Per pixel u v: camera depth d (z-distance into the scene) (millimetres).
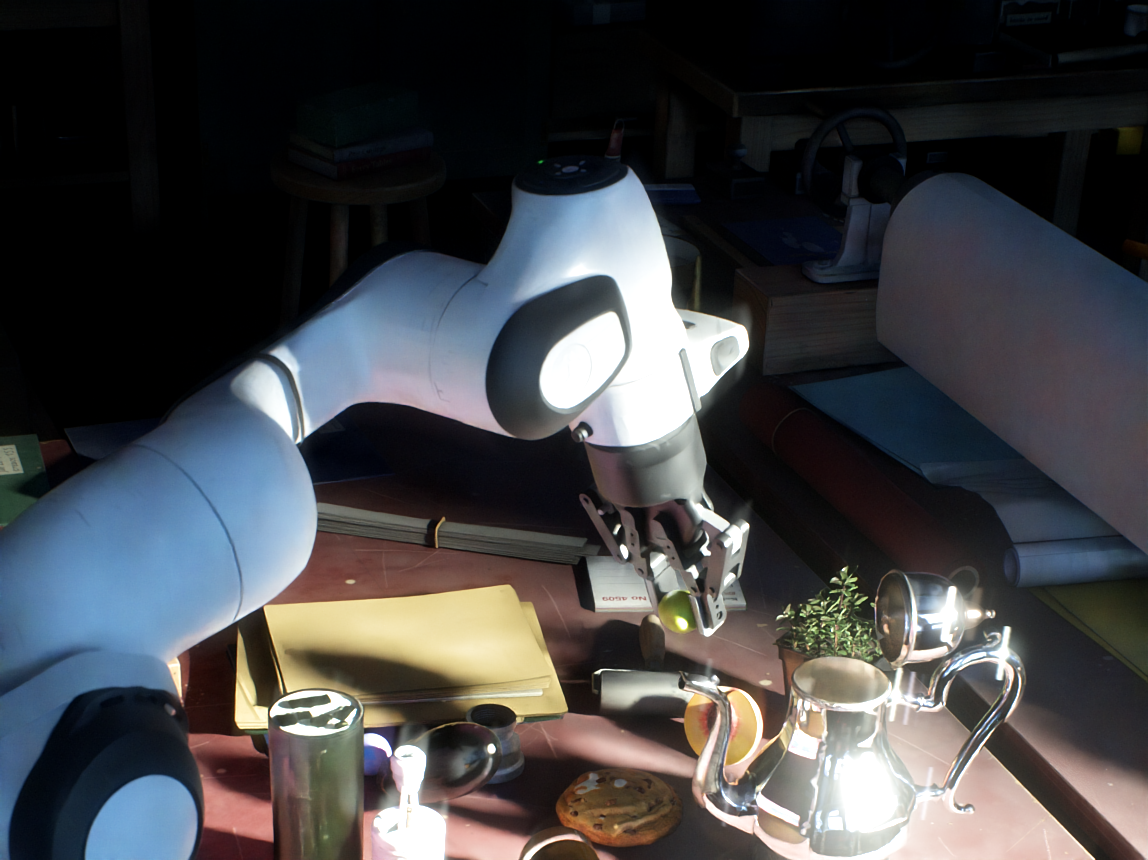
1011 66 4251
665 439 1456
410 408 2612
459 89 5438
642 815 1857
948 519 2375
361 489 2416
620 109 5837
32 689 1127
